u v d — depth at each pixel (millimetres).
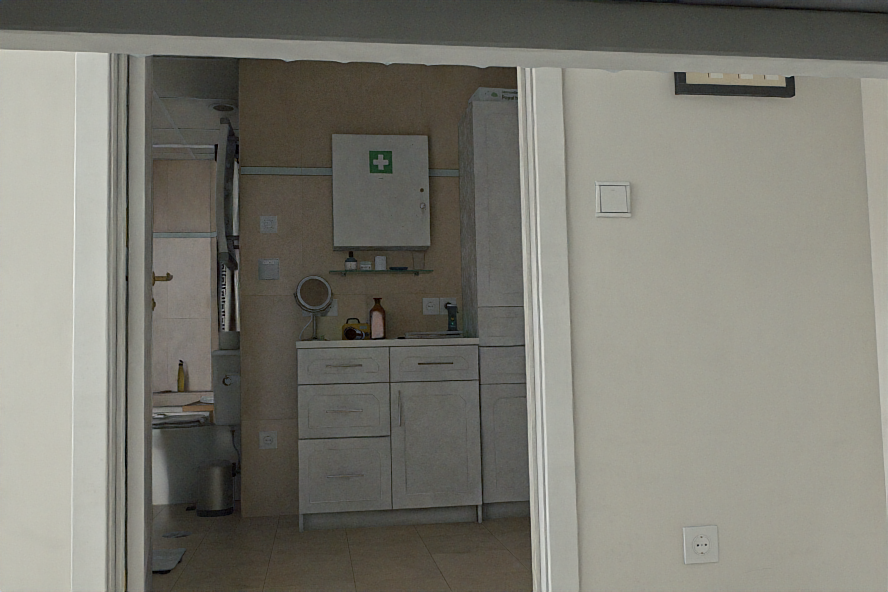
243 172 3846
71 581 1597
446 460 3471
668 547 1801
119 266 1698
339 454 3404
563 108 1839
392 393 3456
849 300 1913
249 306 3805
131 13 254
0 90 1656
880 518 1884
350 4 265
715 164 1886
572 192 1827
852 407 1894
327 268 3874
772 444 1857
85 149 1660
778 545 1841
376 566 2813
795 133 1923
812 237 1910
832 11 293
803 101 1932
